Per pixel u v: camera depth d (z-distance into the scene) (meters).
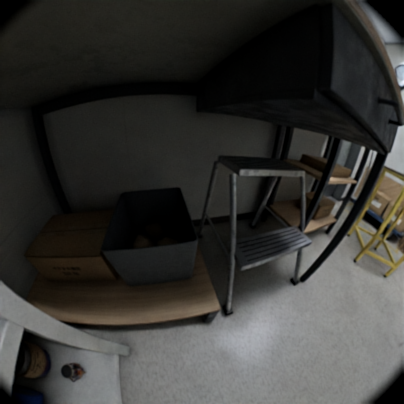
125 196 0.529
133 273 0.353
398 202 0.340
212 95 0.339
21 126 0.291
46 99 0.298
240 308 0.510
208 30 0.131
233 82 0.229
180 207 0.579
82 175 0.601
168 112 0.560
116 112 0.499
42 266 0.300
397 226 0.628
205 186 0.821
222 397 0.217
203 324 0.456
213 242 0.850
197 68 0.305
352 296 0.439
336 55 0.054
